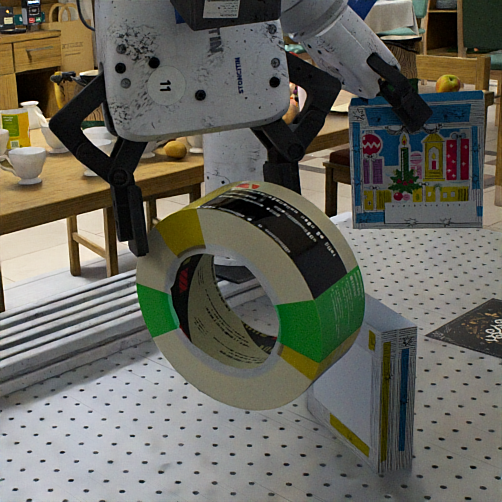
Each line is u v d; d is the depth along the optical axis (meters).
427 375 1.092
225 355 0.538
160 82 0.486
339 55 0.964
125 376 1.142
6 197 2.036
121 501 0.884
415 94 1.005
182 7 0.419
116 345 1.206
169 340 0.546
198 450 0.963
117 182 0.502
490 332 1.194
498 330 1.199
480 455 0.920
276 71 0.495
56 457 0.969
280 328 0.486
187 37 0.482
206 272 0.560
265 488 0.889
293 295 0.472
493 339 1.174
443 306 1.288
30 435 1.017
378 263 1.472
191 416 1.034
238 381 0.520
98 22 0.499
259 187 0.509
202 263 0.554
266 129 0.507
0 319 1.249
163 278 0.530
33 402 1.091
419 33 7.615
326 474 0.905
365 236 1.608
